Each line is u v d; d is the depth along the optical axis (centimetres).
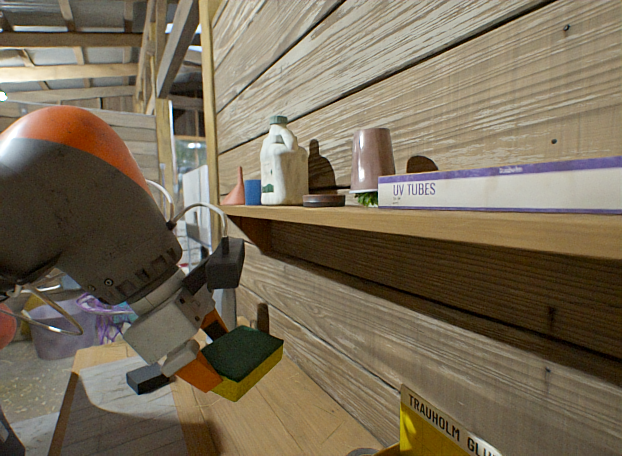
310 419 71.4
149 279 31.8
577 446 35.9
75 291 328.6
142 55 444.0
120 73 526.6
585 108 33.4
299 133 85.3
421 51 50.5
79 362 98.6
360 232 66.1
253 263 122.3
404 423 45.0
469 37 44.5
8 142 26.6
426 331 53.2
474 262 45.0
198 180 426.5
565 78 34.7
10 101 292.9
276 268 104.1
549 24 35.6
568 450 36.7
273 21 94.1
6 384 238.5
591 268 33.8
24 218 24.6
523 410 40.7
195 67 383.3
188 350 30.7
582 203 25.0
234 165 134.3
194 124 715.0
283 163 68.9
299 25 81.6
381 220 36.3
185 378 32.1
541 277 37.9
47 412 205.8
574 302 35.2
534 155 37.7
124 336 30.5
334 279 75.6
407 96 53.4
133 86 636.7
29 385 236.6
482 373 45.1
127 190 31.3
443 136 48.0
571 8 33.8
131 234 30.8
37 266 27.1
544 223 22.3
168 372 30.7
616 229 19.1
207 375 32.8
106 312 124.9
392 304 59.6
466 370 47.3
